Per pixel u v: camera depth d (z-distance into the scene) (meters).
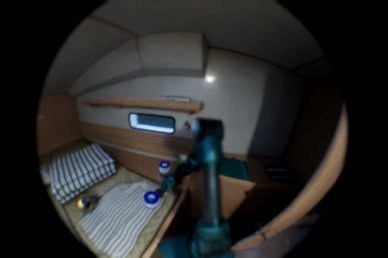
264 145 0.965
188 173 0.598
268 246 0.587
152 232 0.419
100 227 0.323
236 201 0.710
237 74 0.754
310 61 0.336
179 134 1.012
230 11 0.258
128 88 0.882
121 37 0.462
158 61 0.657
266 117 0.856
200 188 0.790
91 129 1.133
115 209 0.478
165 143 1.058
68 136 0.957
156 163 1.056
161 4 0.242
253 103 0.827
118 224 0.392
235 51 0.670
